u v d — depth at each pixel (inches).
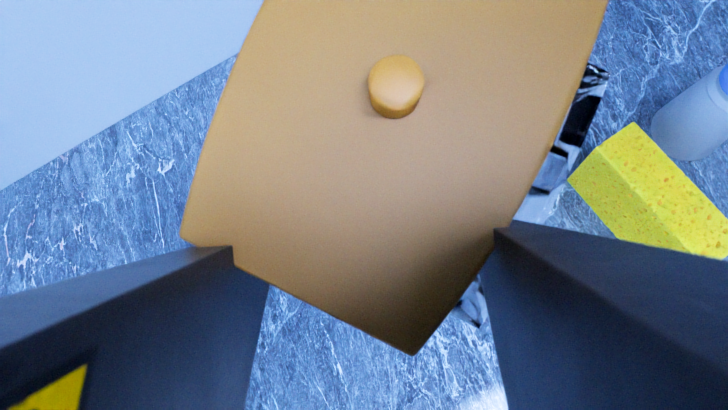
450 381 16.02
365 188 3.55
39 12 14.88
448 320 16.62
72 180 20.37
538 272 2.36
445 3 3.46
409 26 3.48
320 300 3.60
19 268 19.47
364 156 3.54
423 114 3.50
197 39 19.27
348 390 16.37
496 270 3.49
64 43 16.28
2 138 18.34
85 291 2.29
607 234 16.74
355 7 3.50
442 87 3.48
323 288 3.59
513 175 3.48
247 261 3.62
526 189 3.47
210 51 20.21
